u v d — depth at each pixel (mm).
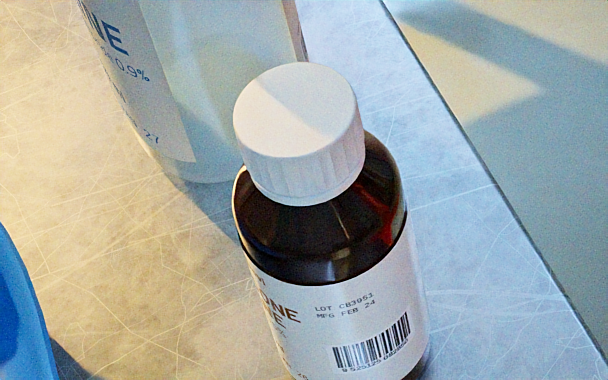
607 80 787
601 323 700
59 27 536
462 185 462
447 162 469
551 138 771
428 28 832
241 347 441
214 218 471
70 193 488
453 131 476
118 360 445
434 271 445
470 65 810
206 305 452
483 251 446
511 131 778
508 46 814
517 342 425
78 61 524
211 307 451
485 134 780
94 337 452
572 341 422
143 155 492
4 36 538
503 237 448
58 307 461
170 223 473
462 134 475
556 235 734
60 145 501
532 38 814
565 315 428
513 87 796
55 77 521
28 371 442
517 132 777
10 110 515
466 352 426
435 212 458
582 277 717
